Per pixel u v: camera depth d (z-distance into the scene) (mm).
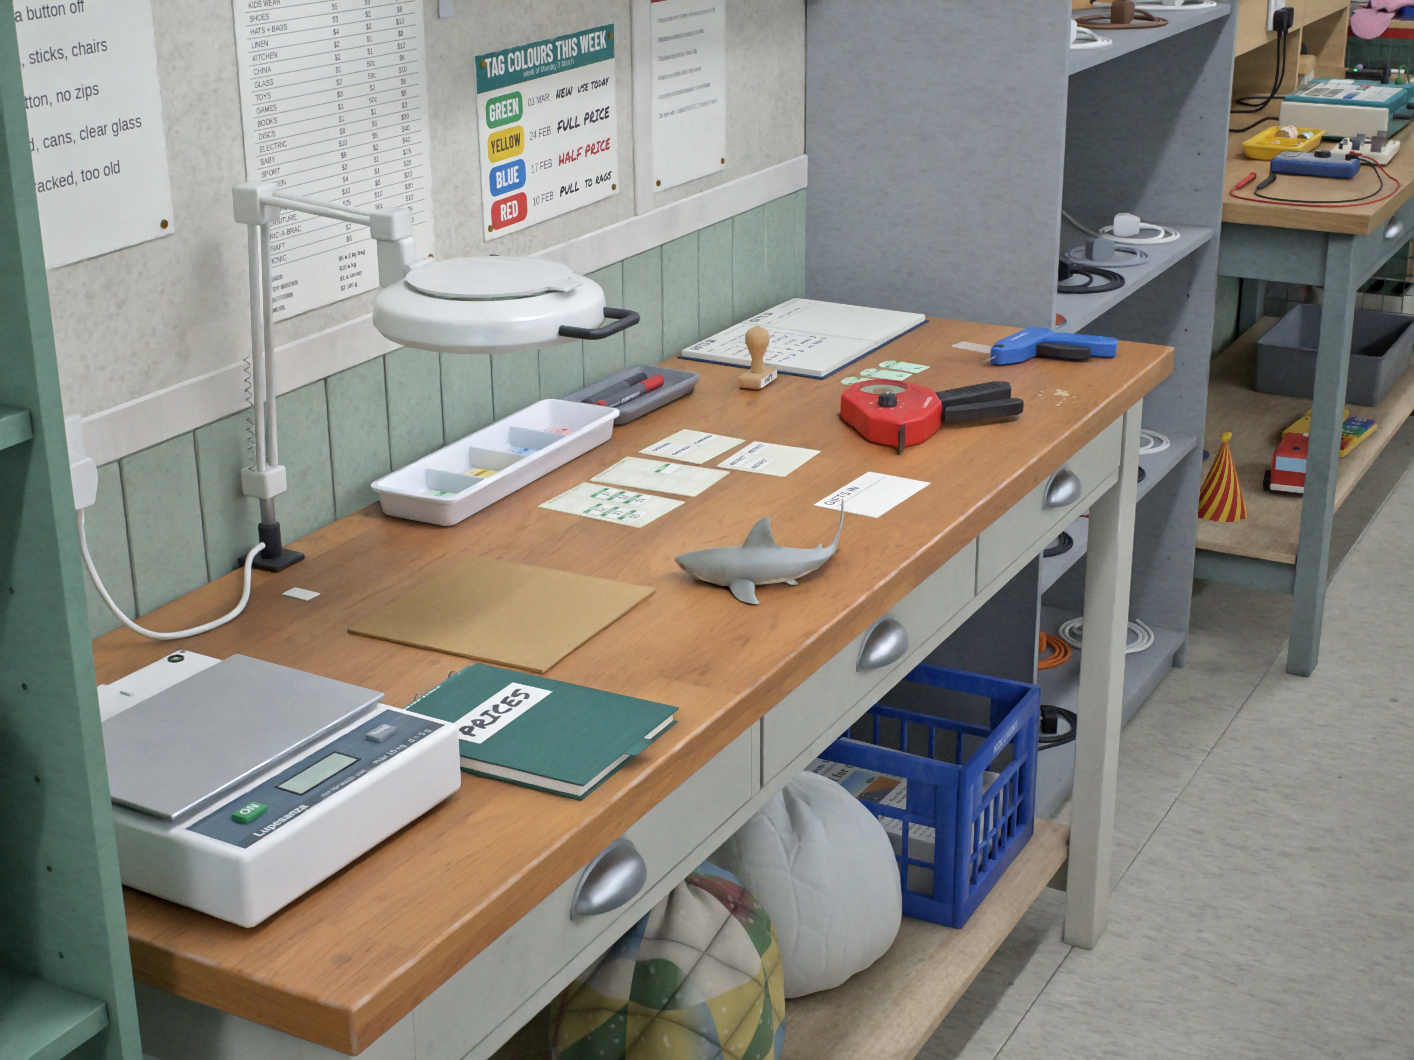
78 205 1805
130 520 1923
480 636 1874
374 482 2182
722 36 2774
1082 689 2907
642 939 2308
